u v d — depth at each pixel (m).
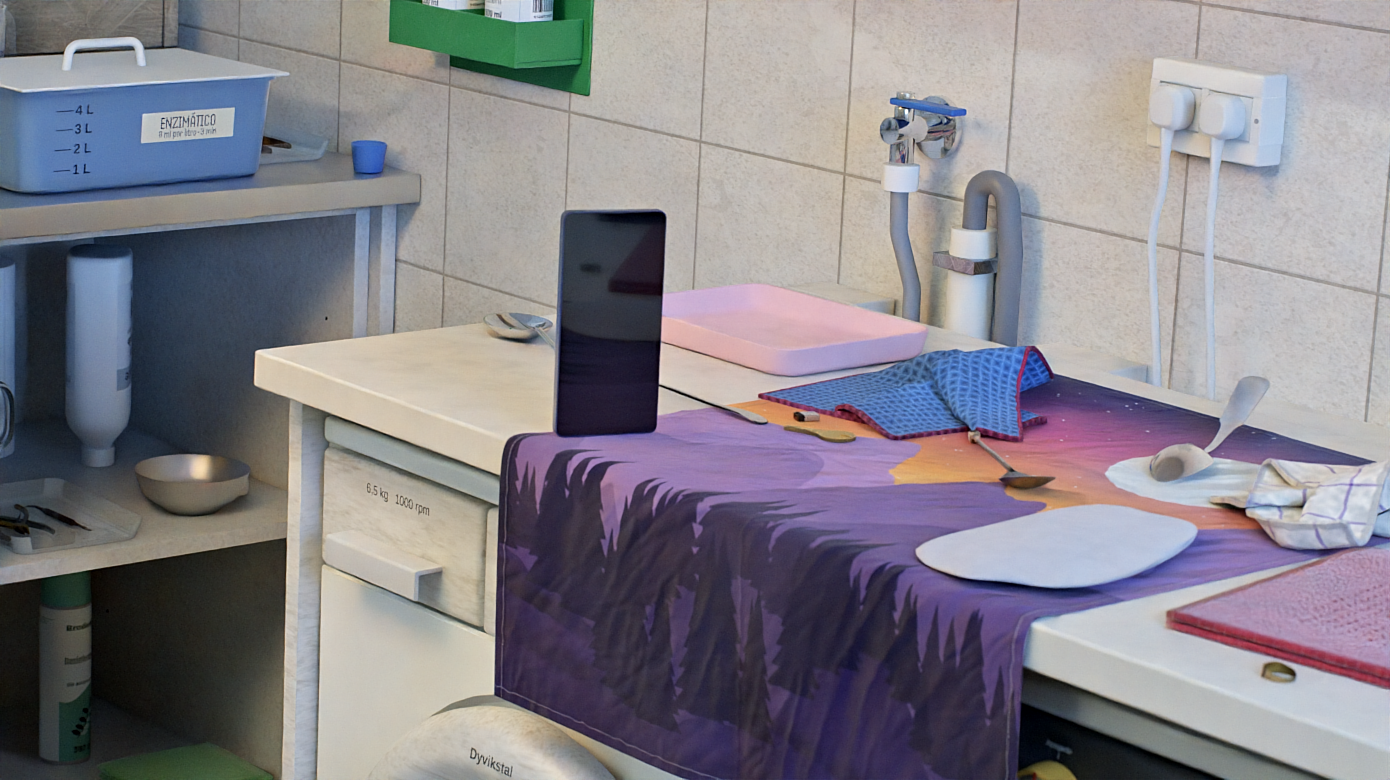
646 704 2.233
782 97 2.993
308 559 2.627
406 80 3.437
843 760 2.086
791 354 2.561
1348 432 2.483
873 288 2.929
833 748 2.092
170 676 3.856
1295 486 2.289
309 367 2.523
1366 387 2.521
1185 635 1.944
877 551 2.079
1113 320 2.713
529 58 3.159
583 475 2.265
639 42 3.140
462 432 2.373
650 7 3.122
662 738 2.223
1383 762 1.763
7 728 3.854
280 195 3.321
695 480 2.238
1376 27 2.477
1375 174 2.492
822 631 2.088
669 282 3.145
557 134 3.252
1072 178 2.731
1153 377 2.646
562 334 2.319
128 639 3.921
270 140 3.533
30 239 3.210
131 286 3.647
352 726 2.621
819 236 2.976
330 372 2.510
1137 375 2.680
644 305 2.337
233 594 3.729
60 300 3.869
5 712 3.909
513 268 3.331
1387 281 2.495
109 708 3.942
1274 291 2.580
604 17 3.176
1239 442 2.428
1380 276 2.499
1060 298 2.756
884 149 2.899
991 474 2.297
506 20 3.153
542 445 2.308
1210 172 2.558
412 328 3.477
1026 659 1.960
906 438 2.386
